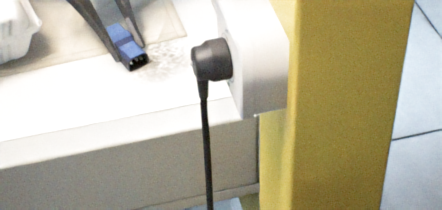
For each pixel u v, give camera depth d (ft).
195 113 3.017
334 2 1.982
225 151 3.091
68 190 3.018
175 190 3.172
